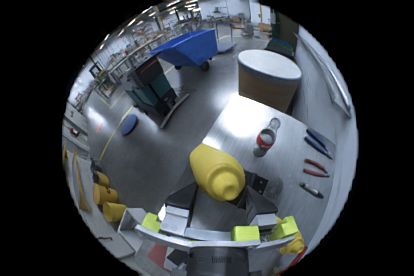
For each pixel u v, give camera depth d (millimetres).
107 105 2789
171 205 94
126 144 1687
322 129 456
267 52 727
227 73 1990
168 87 1450
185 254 225
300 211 240
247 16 8012
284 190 289
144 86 1051
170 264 207
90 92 7499
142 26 10860
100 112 2790
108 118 2316
